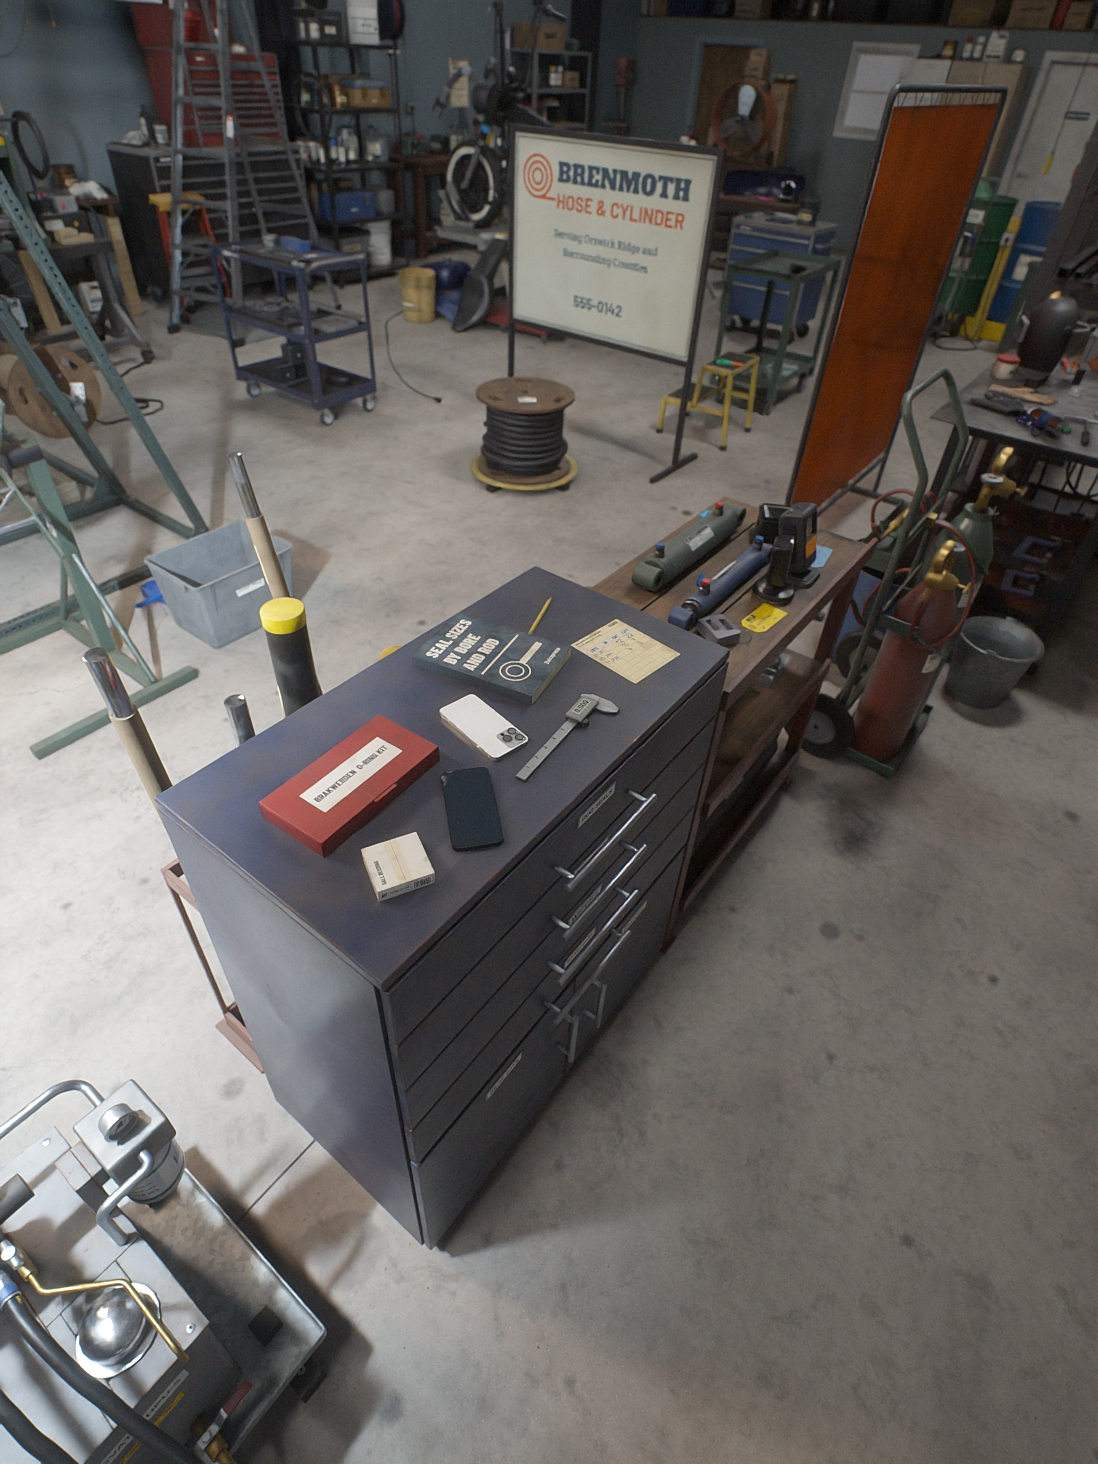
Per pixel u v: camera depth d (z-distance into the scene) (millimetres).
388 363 5828
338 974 975
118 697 1105
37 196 4917
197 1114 1741
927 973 2098
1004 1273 1581
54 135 6003
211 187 6250
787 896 2271
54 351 3611
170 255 5898
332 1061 1217
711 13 10027
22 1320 957
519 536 3864
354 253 7575
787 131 9065
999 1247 1615
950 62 8404
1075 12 8028
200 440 4582
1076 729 2916
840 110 9587
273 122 6437
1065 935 2212
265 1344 1331
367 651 3083
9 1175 1218
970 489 3920
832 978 2074
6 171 4750
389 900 981
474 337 6447
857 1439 1379
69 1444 991
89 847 2290
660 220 3908
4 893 2156
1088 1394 1441
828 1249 1599
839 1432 1385
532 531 3910
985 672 2861
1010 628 2983
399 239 8763
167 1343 976
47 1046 1841
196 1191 1508
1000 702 2974
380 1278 1526
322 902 974
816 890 2292
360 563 3596
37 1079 1783
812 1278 1559
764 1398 1416
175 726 2702
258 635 3131
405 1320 1478
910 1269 1579
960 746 2812
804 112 9825
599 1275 1547
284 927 1017
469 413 5117
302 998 1139
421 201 8316
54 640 3044
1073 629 3445
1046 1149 1768
